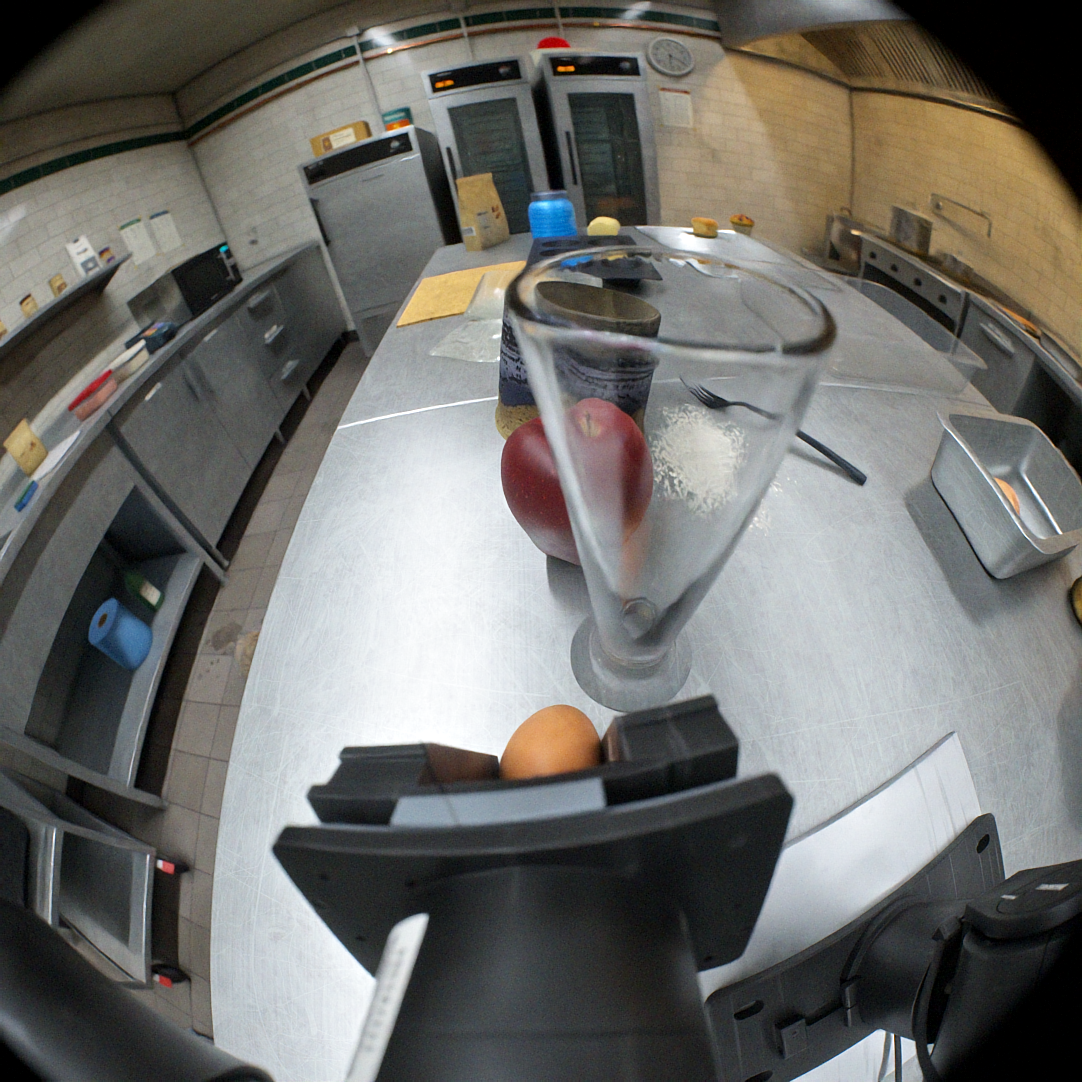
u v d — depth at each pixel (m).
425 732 0.214
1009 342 0.586
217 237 2.016
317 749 0.216
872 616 0.195
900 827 0.116
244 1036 0.102
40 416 1.031
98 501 0.956
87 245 0.887
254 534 1.765
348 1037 0.110
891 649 0.180
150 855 0.777
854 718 0.166
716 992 0.099
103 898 0.654
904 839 0.111
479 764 0.146
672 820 0.058
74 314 1.090
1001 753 0.110
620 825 0.061
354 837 0.068
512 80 1.060
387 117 1.291
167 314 1.384
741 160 1.636
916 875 0.094
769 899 0.121
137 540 1.479
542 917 0.051
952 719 0.140
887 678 0.171
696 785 0.079
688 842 0.058
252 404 1.795
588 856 0.060
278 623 0.275
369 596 0.275
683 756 0.078
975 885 0.066
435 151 1.694
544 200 0.724
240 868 0.174
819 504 0.252
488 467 0.329
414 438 0.372
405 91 1.440
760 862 0.059
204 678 1.341
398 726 0.218
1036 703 0.109
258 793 0.202
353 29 0.950
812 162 1.454
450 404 0.397
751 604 0.221
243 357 1.695
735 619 0.218
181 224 1.638
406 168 1.434
